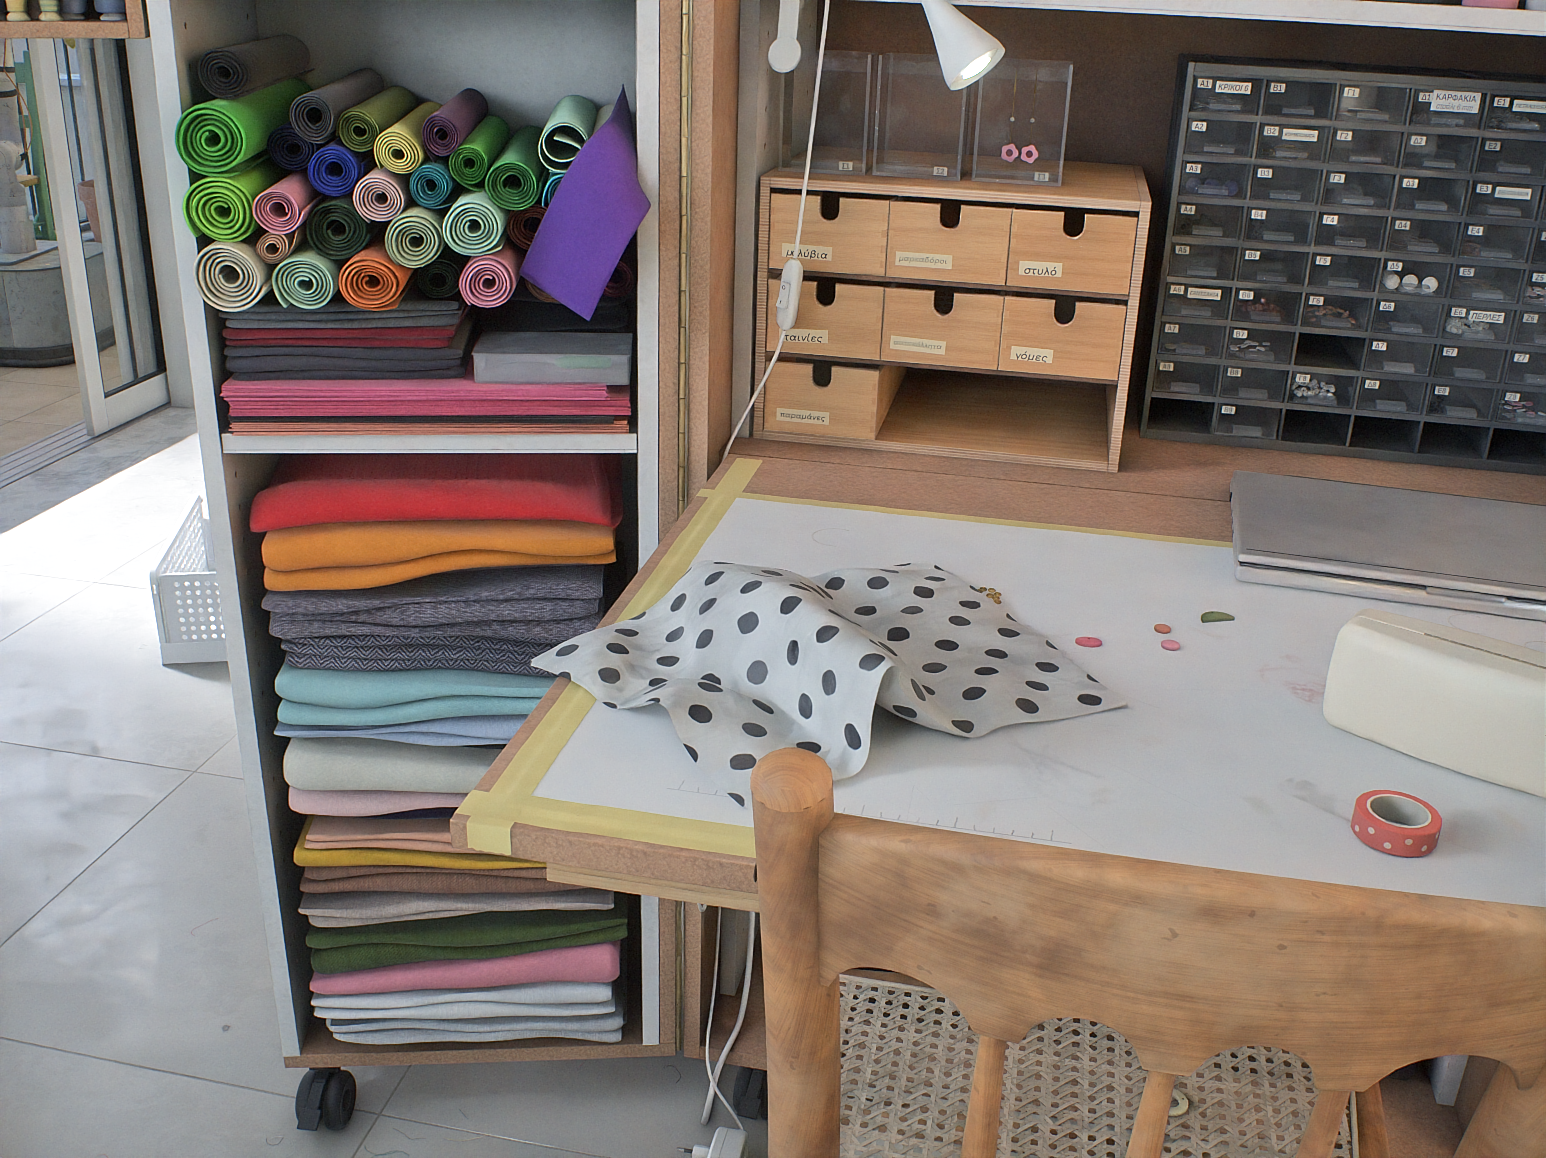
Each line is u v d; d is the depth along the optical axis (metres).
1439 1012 0.536
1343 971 0.526
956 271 1.268
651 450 1.285
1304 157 1.276
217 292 1.165
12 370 4.273
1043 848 0.539
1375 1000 0.534
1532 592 1.016
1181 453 1.368
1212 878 0.520
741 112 1.252
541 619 1.328
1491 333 1.337
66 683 2.471
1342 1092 0.572
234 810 2.126
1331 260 1.453
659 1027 1.548
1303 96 1.400
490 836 0.748
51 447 3.616
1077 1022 1.057
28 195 6.564
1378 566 1.050
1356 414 1.359
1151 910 0.524
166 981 1.767
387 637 1.352
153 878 1.963
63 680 2.481
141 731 2.330
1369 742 0.853
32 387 4.114
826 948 0.603
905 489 1.247
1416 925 0.509
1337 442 1.383
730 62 1.209
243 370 1.227
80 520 3.173
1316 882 0.521
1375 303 1.317
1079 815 0.770
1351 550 1.078
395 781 1.380
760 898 0.599
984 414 1.433
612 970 1.504
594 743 0.824
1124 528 1.177
